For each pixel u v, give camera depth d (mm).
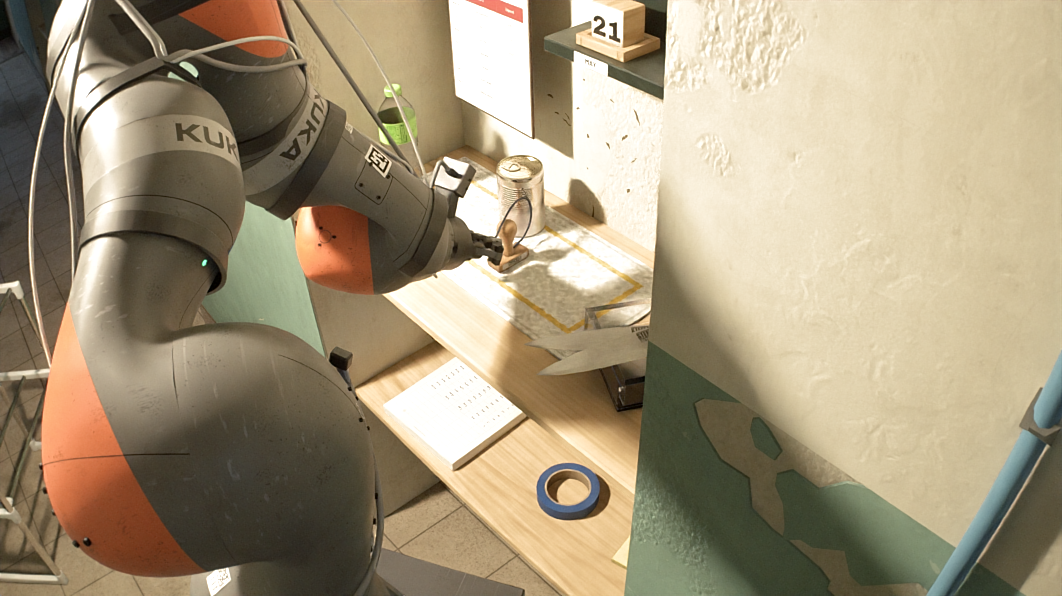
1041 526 495
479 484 1506
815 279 580
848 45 471
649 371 790
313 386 533
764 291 626
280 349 539
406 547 1911
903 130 468
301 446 507
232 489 482
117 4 618
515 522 1439
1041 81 380
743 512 773
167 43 657
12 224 3073
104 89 586
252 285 1827
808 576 735
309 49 1269
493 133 1512
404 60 1410
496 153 1534
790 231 579
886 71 459
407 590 860
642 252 1319
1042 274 429
